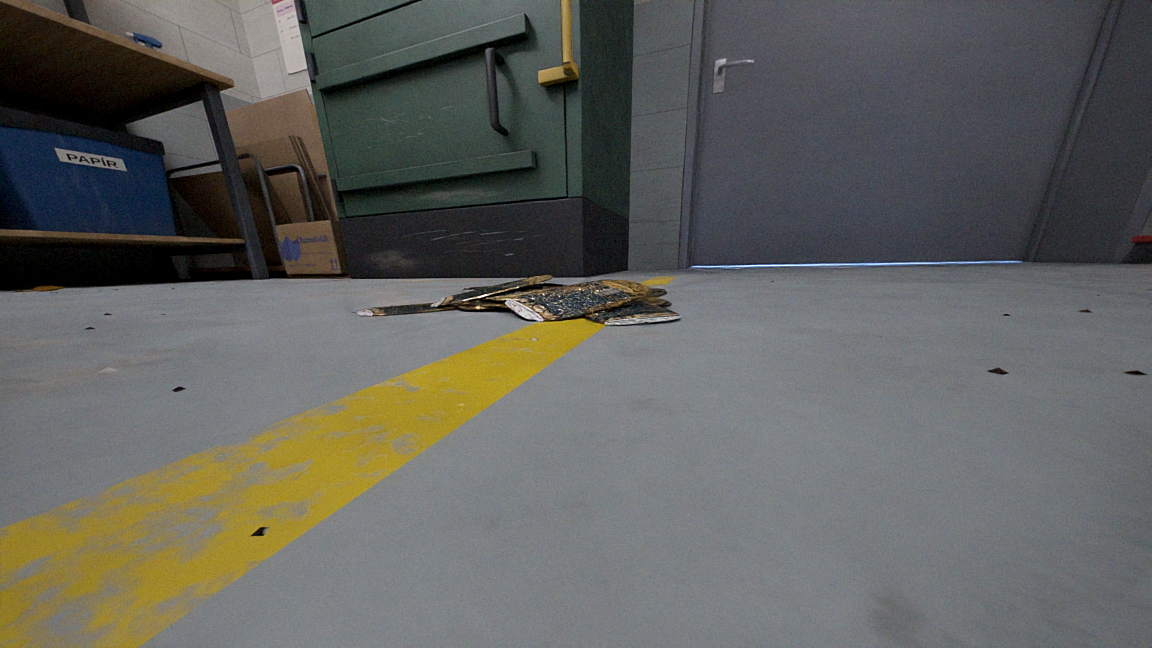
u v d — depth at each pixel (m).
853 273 0.847
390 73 0.981
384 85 1.007
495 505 0.065
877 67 1.315
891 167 1.379
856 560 0.052
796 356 0.158
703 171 1.604
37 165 0.987
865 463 0.076
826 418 0.097
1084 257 1.120
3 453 0.089
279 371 0.153
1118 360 0.142
